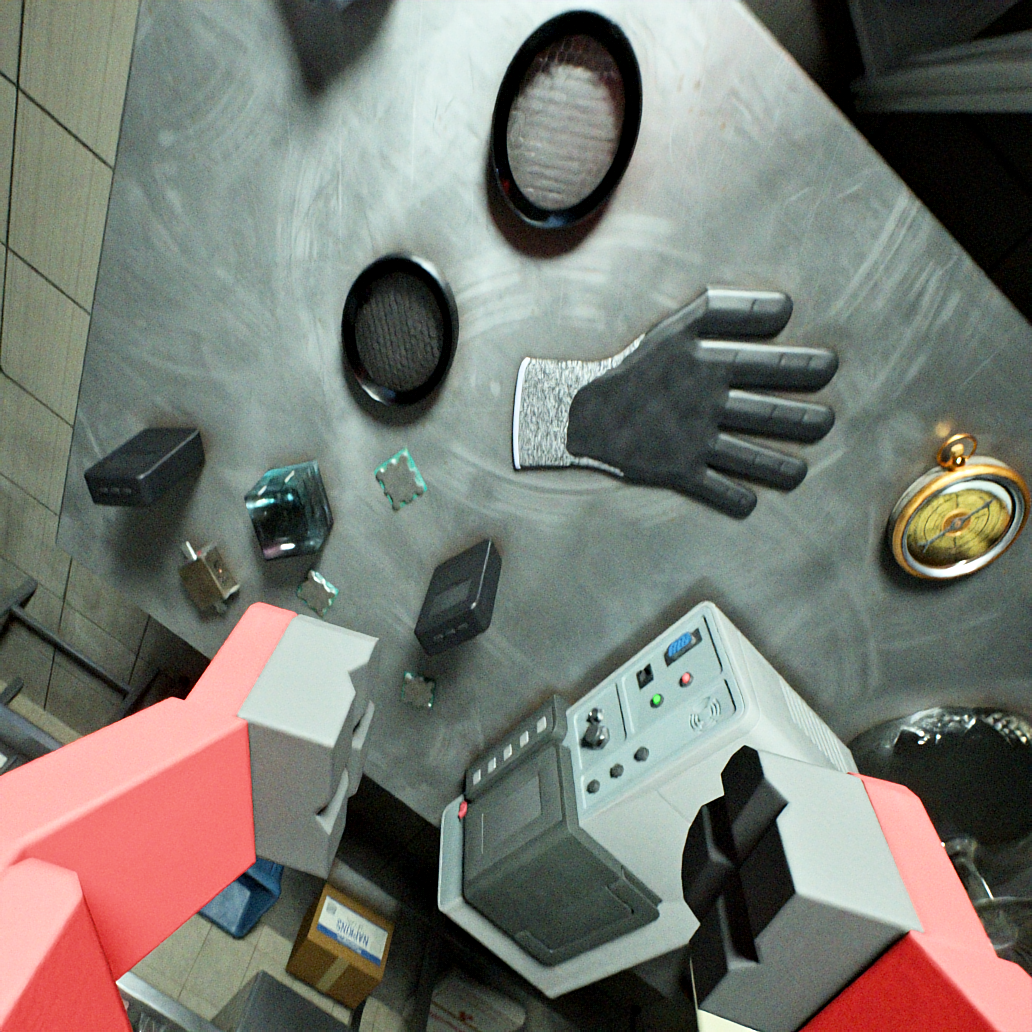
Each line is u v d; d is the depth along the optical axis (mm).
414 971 2387
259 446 618
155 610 783
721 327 453
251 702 55
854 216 407
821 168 399
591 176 433
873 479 487
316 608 705
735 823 59
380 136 454
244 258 525
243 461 632
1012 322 415
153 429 632
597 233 450
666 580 578
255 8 433
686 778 516
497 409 536
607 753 587
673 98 400
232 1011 1818
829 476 494
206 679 56
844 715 603
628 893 591
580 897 614
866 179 396
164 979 2250
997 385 435
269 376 576
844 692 590
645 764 543
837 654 572
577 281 469
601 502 555
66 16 1214
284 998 1754
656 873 587
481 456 562
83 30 1219
